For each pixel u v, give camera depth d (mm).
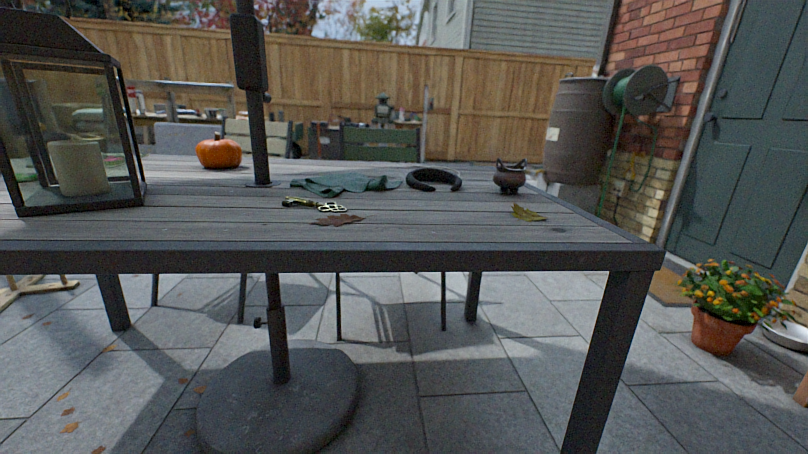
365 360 1332
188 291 1740
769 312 1357
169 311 1570
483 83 6342
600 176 3205
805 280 1685
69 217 584
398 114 5853
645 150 2674
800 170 1773
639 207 2730
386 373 1272
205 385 1176
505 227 654
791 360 1468
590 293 1940
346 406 1063
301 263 511
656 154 2571
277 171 1067
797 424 1149
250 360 1218
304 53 5838
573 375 1313
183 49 5616
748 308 1340
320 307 1664
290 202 709
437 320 1612
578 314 1724
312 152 5377
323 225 611
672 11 2446
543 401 1185
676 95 2408
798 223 1784
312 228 593
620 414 1150
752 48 2003
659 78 2385
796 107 1792
